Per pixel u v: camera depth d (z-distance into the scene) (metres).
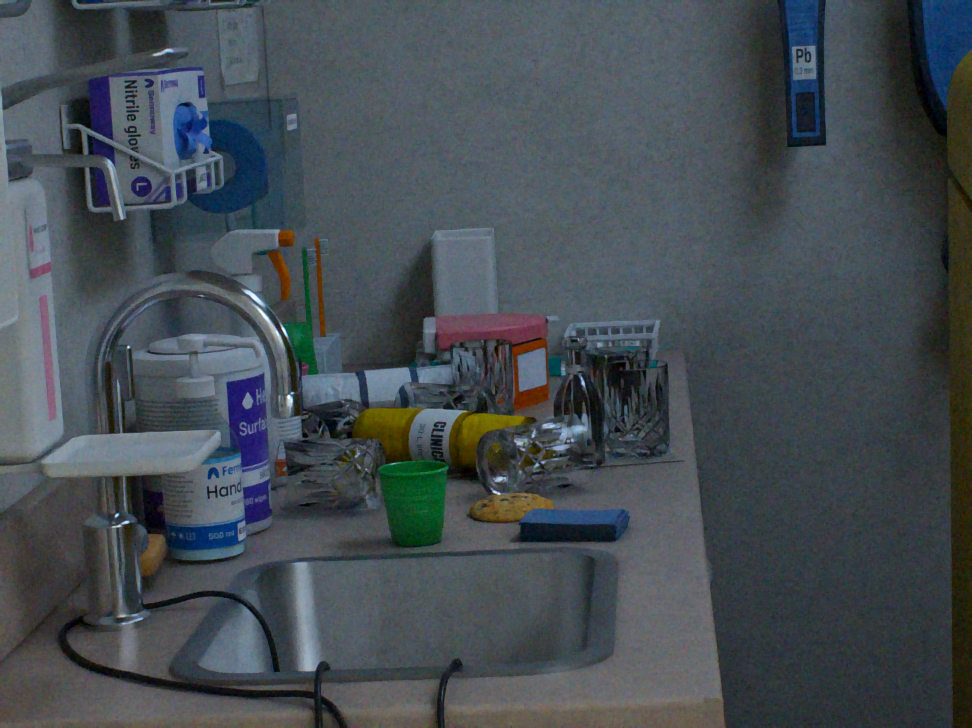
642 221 3.409
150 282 1.929
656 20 3.369
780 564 3.464
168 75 2.263
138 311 1.934
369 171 3.424
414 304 3.446
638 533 2.212
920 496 3.437
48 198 2.157
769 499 3.452
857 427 3.429
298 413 1.937
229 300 1.924
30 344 1.715
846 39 3.355
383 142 3.417
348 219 3.436
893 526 3.445
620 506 2.340
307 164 3.429
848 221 3.390
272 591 2.135
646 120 3.389
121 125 2.223
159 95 2.217
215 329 2.936
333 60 3.406
